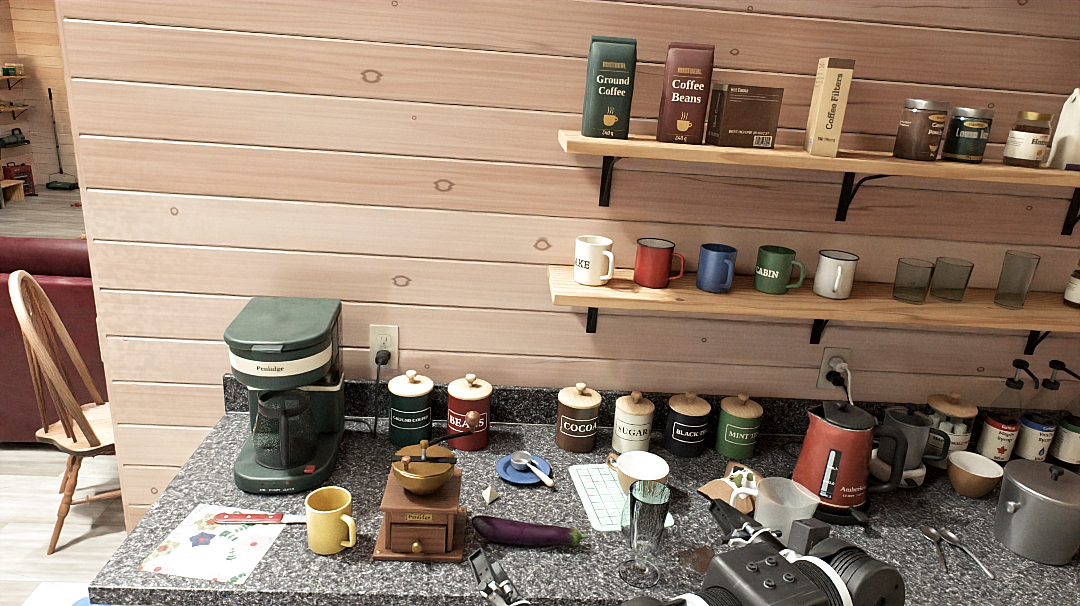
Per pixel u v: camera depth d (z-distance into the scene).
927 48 1.567
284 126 1.554
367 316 1.705
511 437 1.730
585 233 1.665
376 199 1.616
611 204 1.646
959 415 1.679
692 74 1.417
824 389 1.829
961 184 1.671
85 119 1.530
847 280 1.564
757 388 1.819
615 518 1.447
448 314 1.714
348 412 1.761
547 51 1.530
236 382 1.721
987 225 1.707
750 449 1.703
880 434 1.479
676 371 1.793
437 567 1.274
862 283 1.726
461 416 1.627
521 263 1.689
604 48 1.407
